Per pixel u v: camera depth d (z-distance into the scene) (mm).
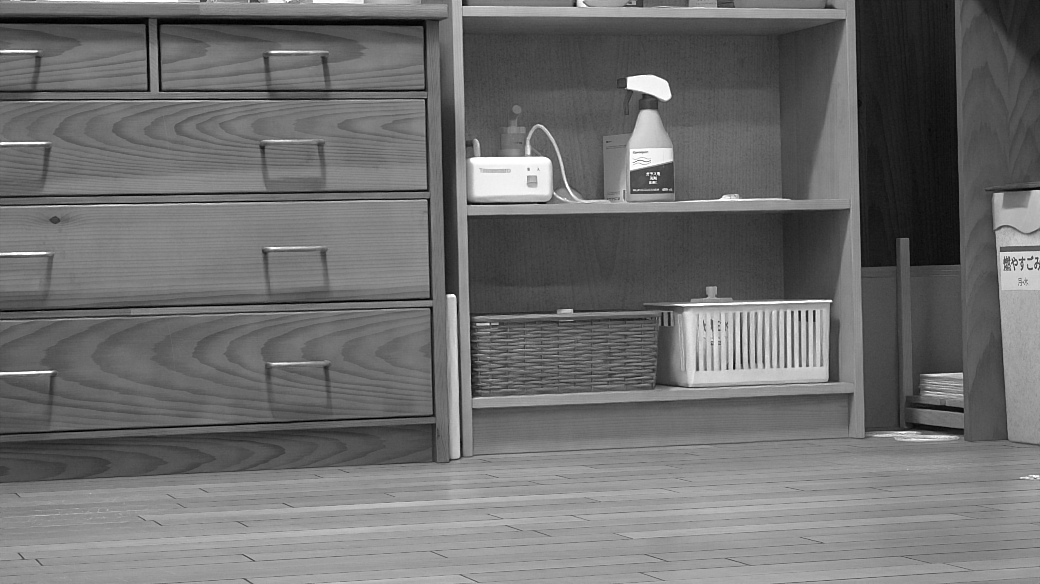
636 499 3388
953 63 4849
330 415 4050
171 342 3973
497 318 4254
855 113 4428
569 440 4303
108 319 3943
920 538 2834
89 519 3293
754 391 4374
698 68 4673
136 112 3955
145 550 2904
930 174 4835
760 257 4711
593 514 3199
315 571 2659
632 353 4343
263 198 4018
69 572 2706
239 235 4005
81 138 3930
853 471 3751
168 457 3998
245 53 4007
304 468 4062
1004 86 4310
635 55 4636
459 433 4165
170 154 3971
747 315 4704
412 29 4088
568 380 4309
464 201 4215
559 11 4266
